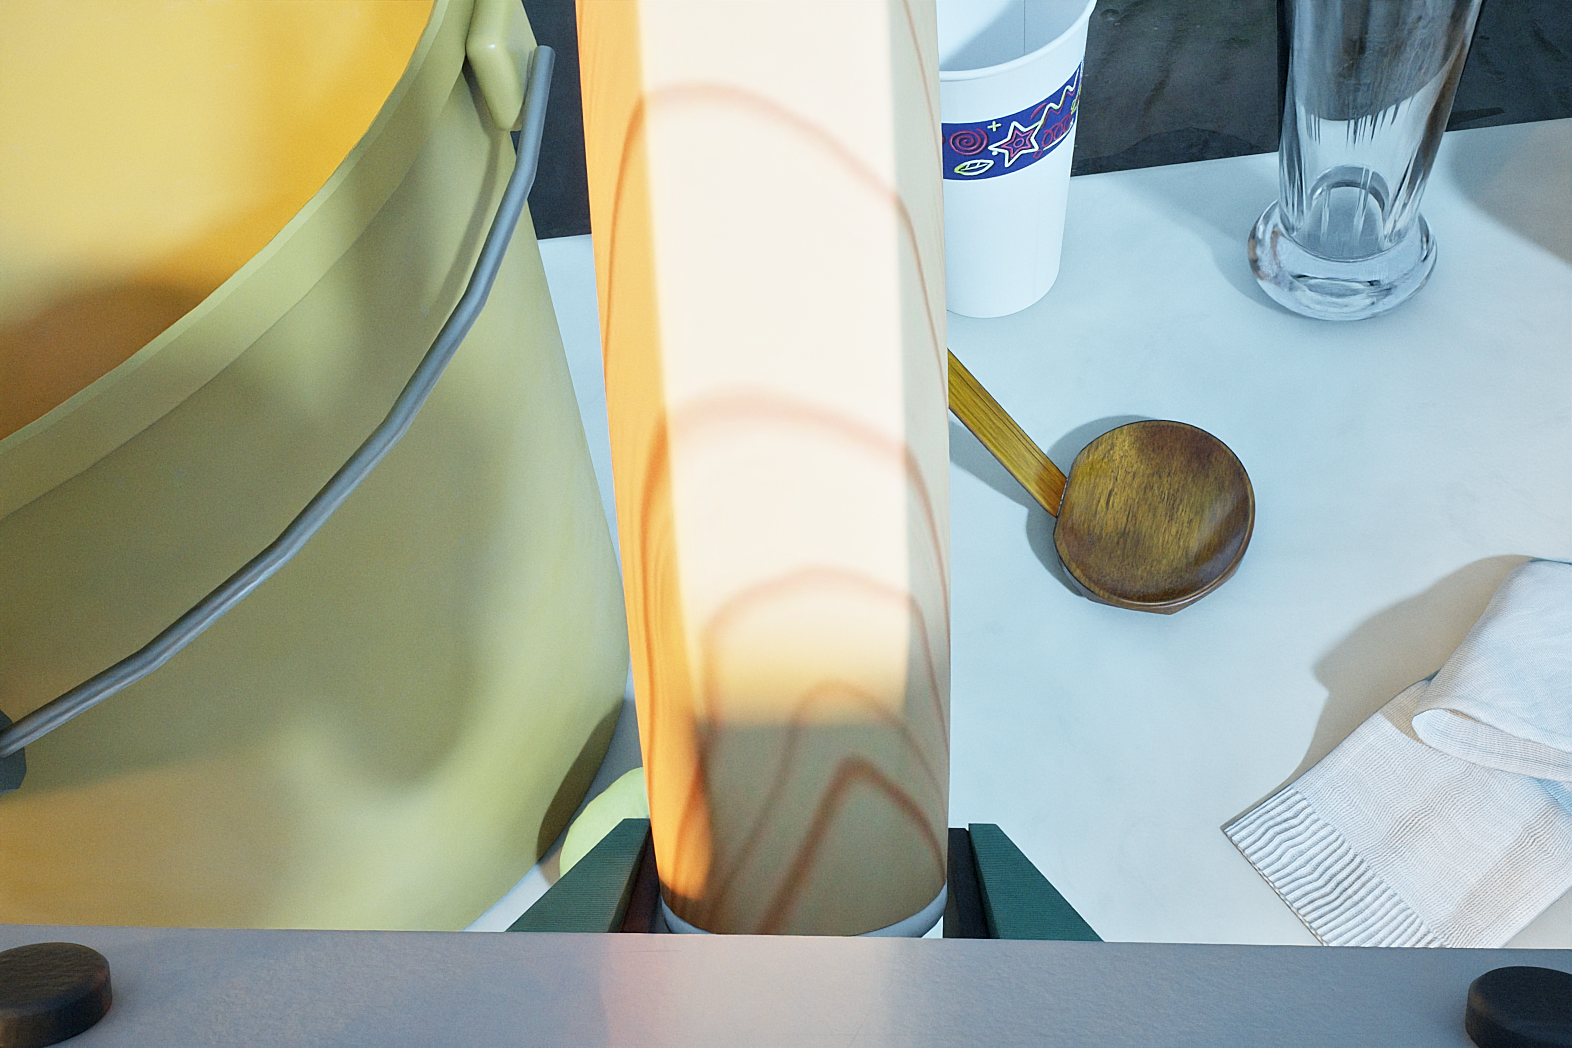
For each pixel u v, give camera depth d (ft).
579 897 0.375
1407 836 1.380
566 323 1.961
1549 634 1.439
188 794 1.094
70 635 0.917
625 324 0.352
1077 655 1.562
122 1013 0.209
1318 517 1.613
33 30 1.469
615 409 0.364
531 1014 0.209
